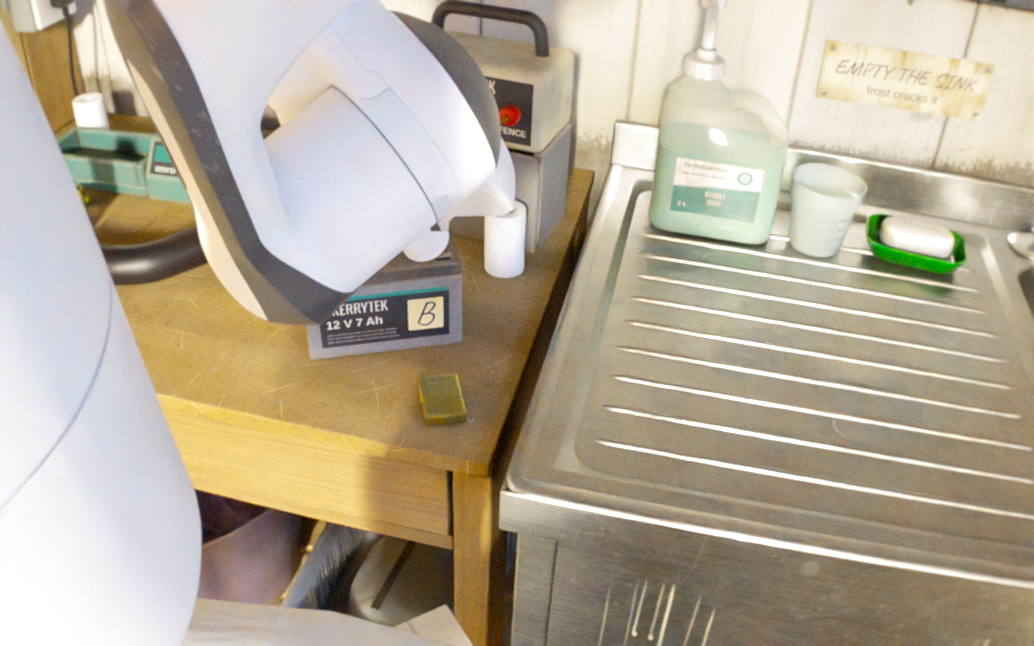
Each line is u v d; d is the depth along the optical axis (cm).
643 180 113.3
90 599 14.2
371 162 44.3
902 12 97.5
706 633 74.9
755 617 72.1
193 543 18.4
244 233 39.7
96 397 13.6
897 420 78.1
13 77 11.6
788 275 96.8
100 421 13.7
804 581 67.3
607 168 119.2
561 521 69.8
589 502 68.4
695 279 96.0
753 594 70.5
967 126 103.1
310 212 43.7
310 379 82.5
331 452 83.0
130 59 30.6
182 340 86.6
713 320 89.9
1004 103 100.2
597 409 78.4
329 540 133.8
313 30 30.4
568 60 94.3
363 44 44.5
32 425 11.9
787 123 109.8
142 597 15.8
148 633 16.3
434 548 133.9
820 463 73.5
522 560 77.3
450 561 134.9
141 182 109.0
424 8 112.0
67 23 115.4
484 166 47.8
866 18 99.1
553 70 90.9
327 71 45.5
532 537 75.1
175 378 81.9
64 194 12.9
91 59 128.4
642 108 113.0
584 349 84.3
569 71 95.1
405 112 44.6
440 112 44.9
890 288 96.0
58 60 123.9
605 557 72.0
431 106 44.8
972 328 89.8
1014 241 103.6
